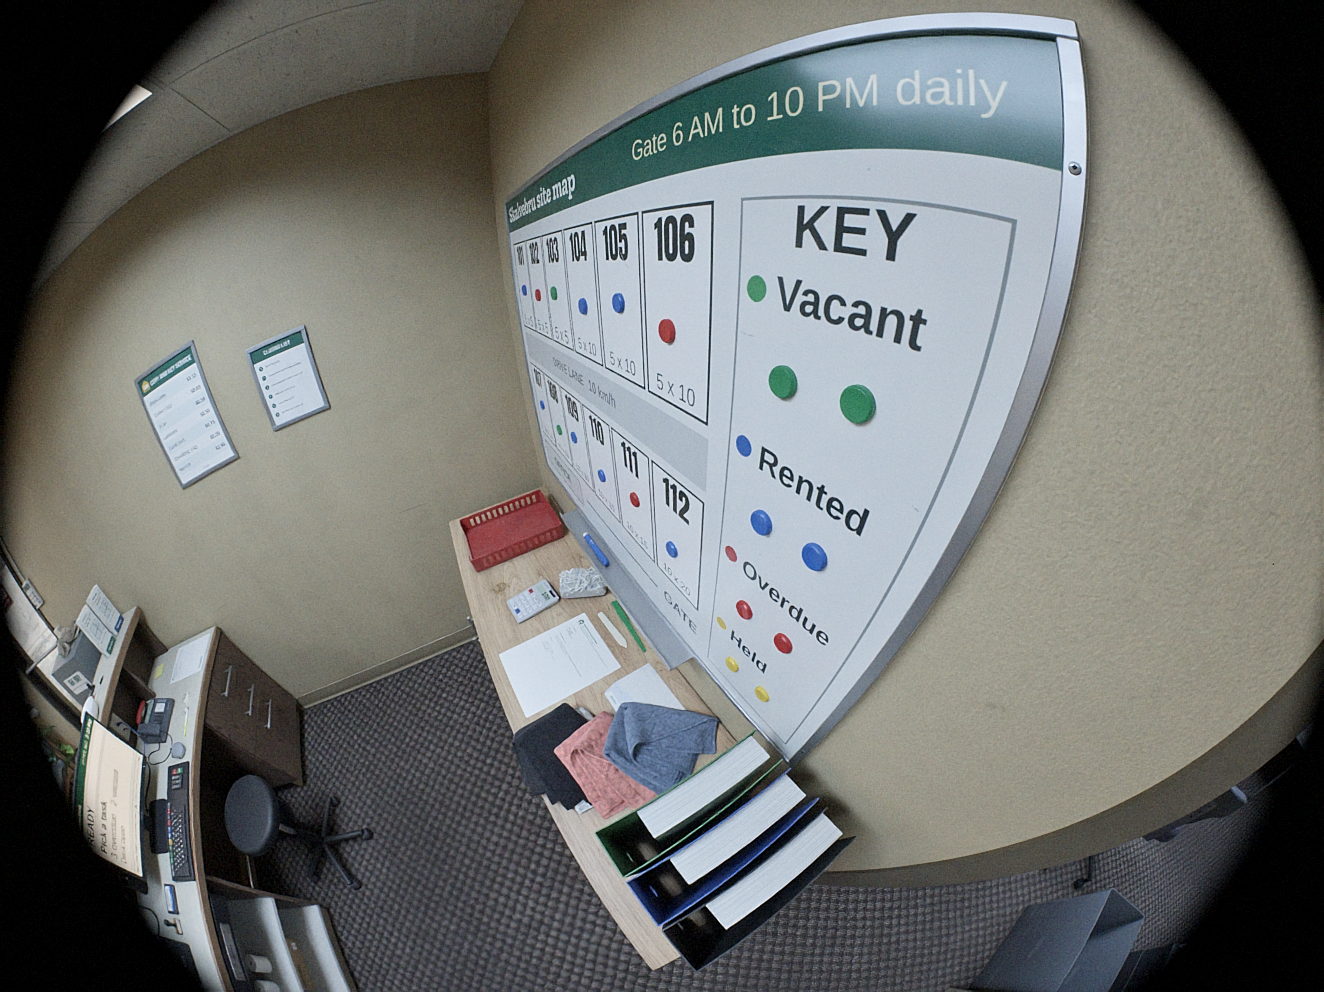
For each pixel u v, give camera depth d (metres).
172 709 0.484
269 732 0.918
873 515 0.284
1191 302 0.054
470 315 1.123
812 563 0.357
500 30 0.441
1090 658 0.150
